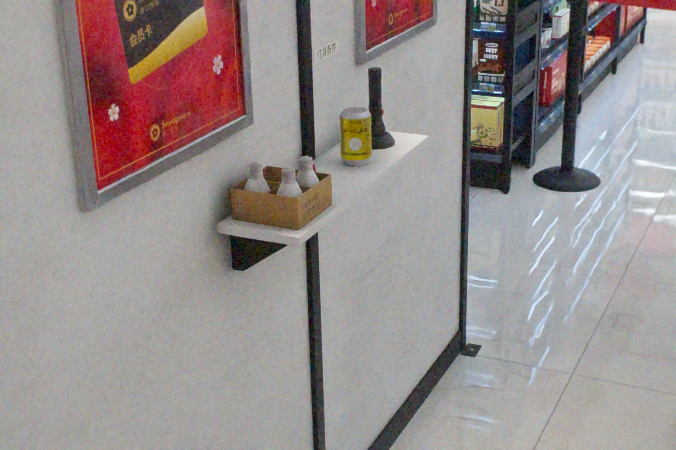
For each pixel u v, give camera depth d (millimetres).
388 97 2620
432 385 3254
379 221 2681
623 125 5816
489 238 4375
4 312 1454
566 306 3774
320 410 2475
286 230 1883
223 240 1975
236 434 2132
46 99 1472
